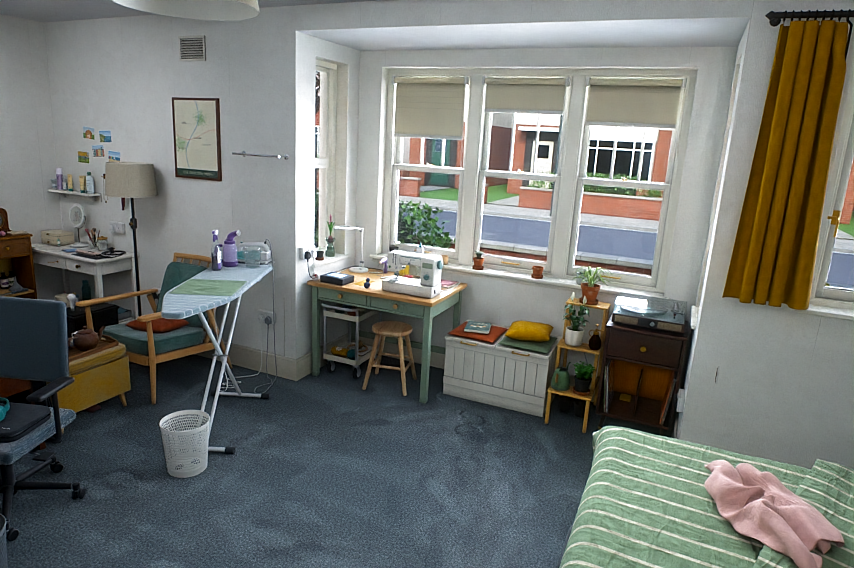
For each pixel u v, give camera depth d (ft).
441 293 13.146
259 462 10.335
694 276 12.156
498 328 13.504
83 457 10.155
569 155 13.063
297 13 11.932
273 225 13.284
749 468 6.638
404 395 13.360
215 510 8.947
